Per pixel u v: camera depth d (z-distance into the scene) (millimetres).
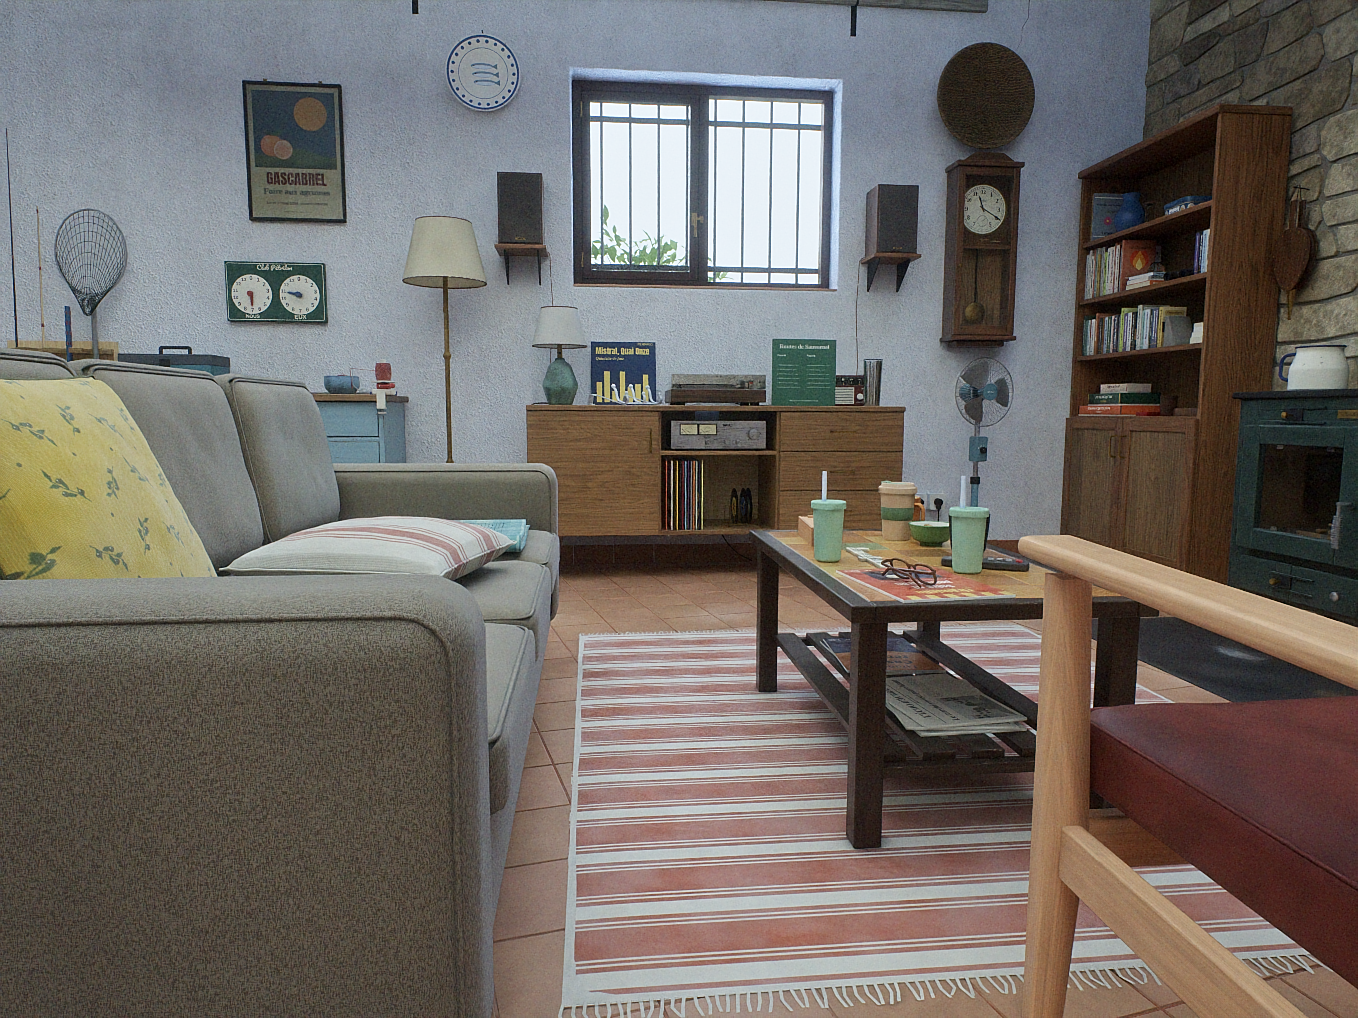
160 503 1083
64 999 686
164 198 3947
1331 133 3275
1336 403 2528
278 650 679
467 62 4010
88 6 3828
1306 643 583
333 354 4100
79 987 687
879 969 1174
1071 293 4452
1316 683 2431
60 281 3939
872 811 1490
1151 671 2550
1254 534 2802
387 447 3786
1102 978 1158
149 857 679
